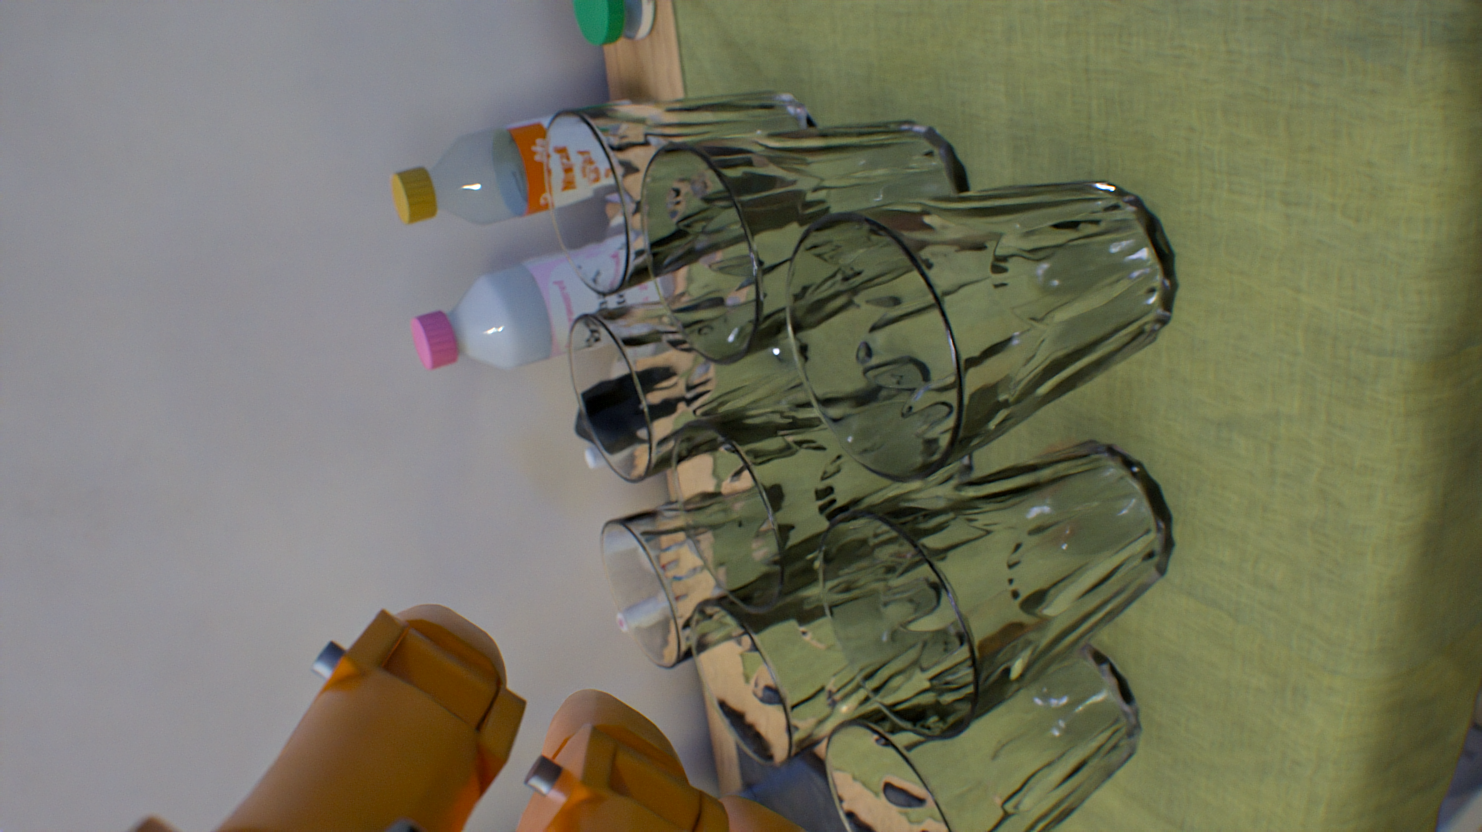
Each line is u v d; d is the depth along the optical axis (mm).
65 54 514
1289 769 370
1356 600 328
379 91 610
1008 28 385
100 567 594
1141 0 334
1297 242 314
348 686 76
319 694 78
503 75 646
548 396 722
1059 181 390
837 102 486
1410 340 291
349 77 599
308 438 644
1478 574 343
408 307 656
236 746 668
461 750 76
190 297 585
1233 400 353
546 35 653
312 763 64
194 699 645
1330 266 305
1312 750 358
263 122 581
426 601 715
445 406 686
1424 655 338
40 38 505
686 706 858
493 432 708
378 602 697
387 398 664
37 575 575
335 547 671
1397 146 275
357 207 623
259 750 678
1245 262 333
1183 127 337
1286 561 351
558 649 780
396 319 654
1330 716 348
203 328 594
